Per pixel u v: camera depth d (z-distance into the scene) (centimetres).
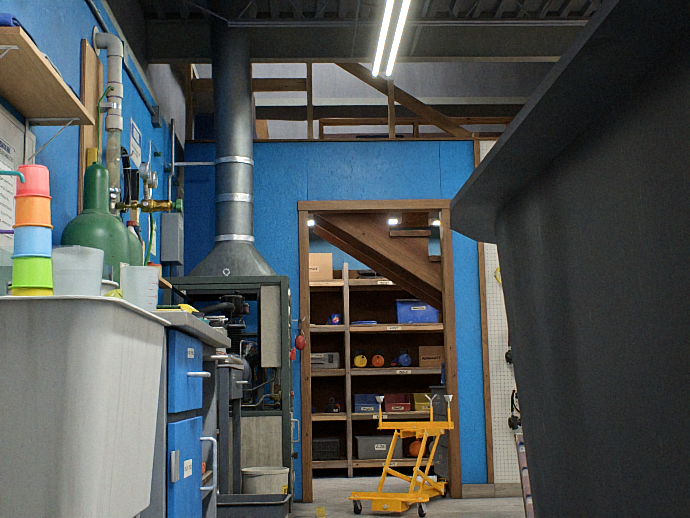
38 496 121.1
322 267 783.0
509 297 29.7
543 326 25.8
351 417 756.9
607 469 21.3
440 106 872.8
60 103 271.6
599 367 21.2
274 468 471.9
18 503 120.9
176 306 205.5
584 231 21.4
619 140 18.6
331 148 629.9
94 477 124.3
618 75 17.1
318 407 802.1
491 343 615.5
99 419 125.2
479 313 617.6
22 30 220.2
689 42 15.0
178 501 185.2
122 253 309.2
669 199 16.4
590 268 21.2
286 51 615.4
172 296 543.7
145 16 609.0
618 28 14.8
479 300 618.9
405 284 714.6
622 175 18.6
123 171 416.5
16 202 200.3
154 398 166.5
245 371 533.0
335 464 750.8
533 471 28.7
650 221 17.4
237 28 566.9
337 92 869.4
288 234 620.0
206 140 625.2
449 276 618.7
